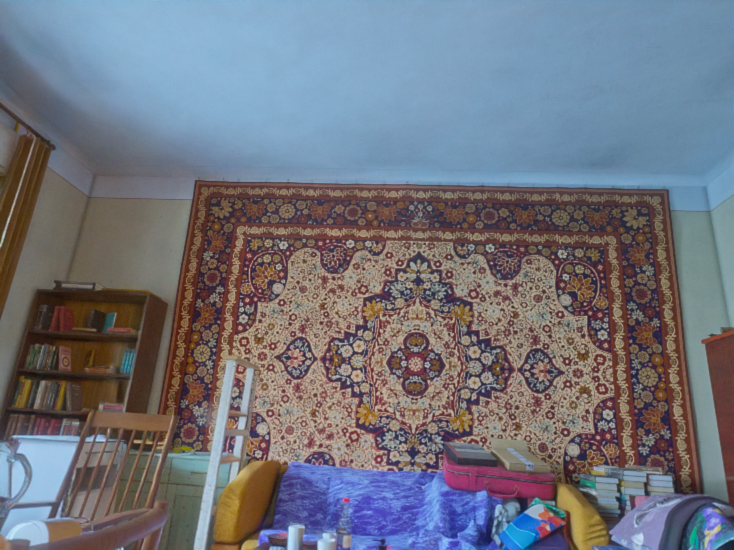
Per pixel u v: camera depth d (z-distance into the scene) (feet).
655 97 10.109
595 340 11.806
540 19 8.428
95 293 12.166
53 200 12.890
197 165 14.021
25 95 11.396
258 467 9.609
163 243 13.623
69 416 12.207
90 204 14.212
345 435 11.576
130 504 10.238
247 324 12.626
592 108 10.564
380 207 13.418
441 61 9.521
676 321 11.818
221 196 13.916
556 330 11.966
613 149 11.968
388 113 11.178
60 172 13.107
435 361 11.939
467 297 12.422
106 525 5.925
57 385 11.600
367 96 10.657
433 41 9.050
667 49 8.880
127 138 12.889
